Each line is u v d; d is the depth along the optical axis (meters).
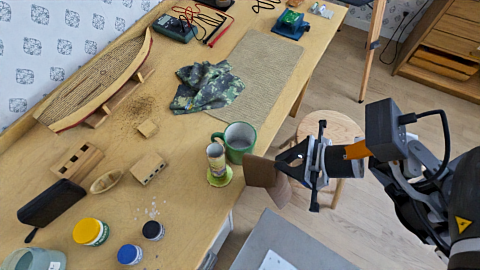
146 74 0.790
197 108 0.722
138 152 0.665
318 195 1.363
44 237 0.561
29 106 0.695
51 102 0.648
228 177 0.617
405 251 1.220
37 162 0.654
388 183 0.393
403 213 0.365
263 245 0.809
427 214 0.328
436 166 0.318
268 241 0.815
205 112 0.725
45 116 0.626
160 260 0.535
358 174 0.378
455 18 1.342
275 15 0.953
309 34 0.897
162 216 0.581
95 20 0.752
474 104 1.661
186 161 0.651
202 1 0.987
